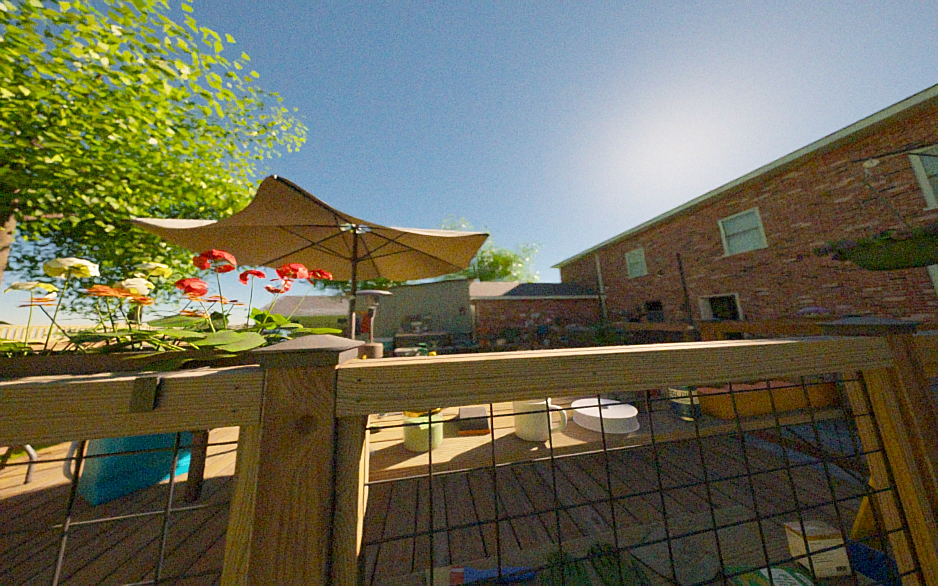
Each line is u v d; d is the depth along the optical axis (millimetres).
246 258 2166
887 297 4934
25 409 302
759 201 6821
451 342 6793
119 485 1497
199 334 407
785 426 551
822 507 1267
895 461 573
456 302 7654
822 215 5735
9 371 379
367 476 408
